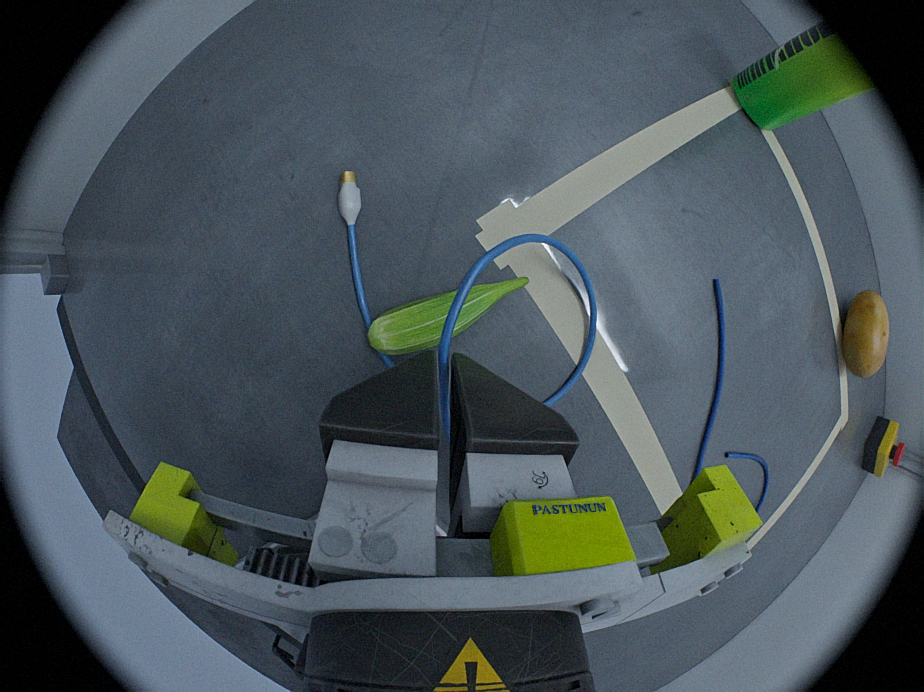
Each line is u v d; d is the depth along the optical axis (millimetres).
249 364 162
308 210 153
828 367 192
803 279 177
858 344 157
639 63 149
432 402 81
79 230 133
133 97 111
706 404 182
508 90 150
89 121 85
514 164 157
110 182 133
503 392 94
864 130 105
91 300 145
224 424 166
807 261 175
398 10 136
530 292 166
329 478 61
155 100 126
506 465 68
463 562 54
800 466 205
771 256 172
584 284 156
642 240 166
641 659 231
